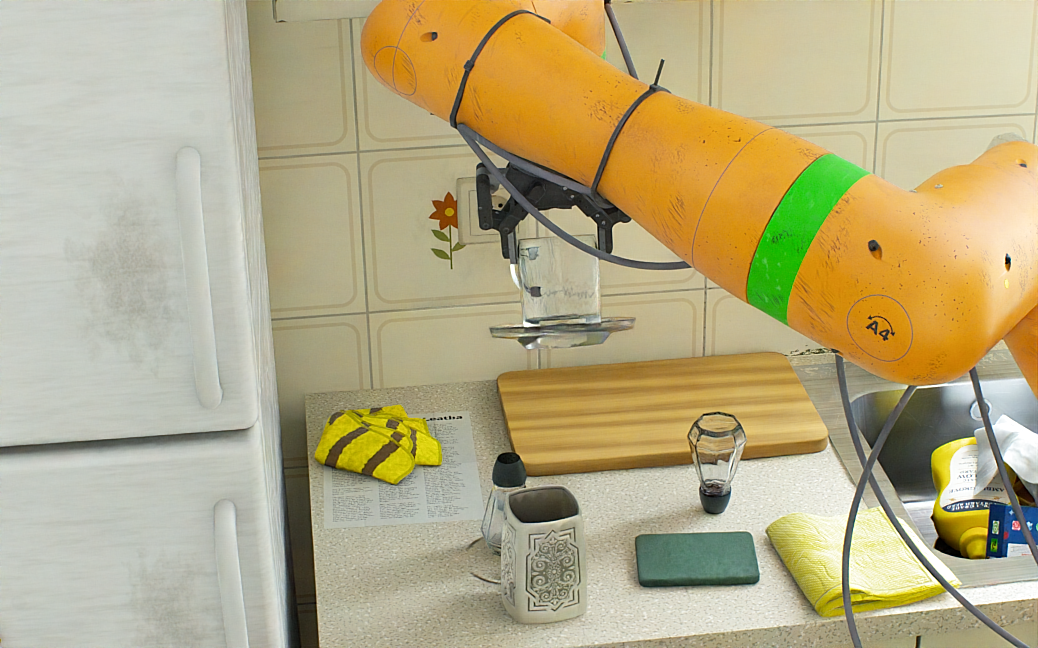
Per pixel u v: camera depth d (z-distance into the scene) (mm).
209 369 1402
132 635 1551
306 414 2143
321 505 1961
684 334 2221
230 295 1425
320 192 2080
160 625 1550
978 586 1798
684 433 2051
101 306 1415
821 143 2134
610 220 1678
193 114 1357
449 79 1381
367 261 2125
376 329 2164
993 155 1385
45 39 1316
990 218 1266
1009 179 1316
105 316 1419
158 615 1546
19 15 1306
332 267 2122
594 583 1820
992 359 2231
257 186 1906
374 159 2071
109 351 1432
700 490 1928
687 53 2064
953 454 2057
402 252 2126
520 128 1365
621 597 1797
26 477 1472
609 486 1987
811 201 1252
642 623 1757
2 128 1341
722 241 1280
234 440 1490
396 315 2160
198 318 1382
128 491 1489
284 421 2202
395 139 2064
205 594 1542
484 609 1783
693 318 2213
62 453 1475
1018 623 1788
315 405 2162
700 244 1295
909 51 2097
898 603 1772
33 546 1501
